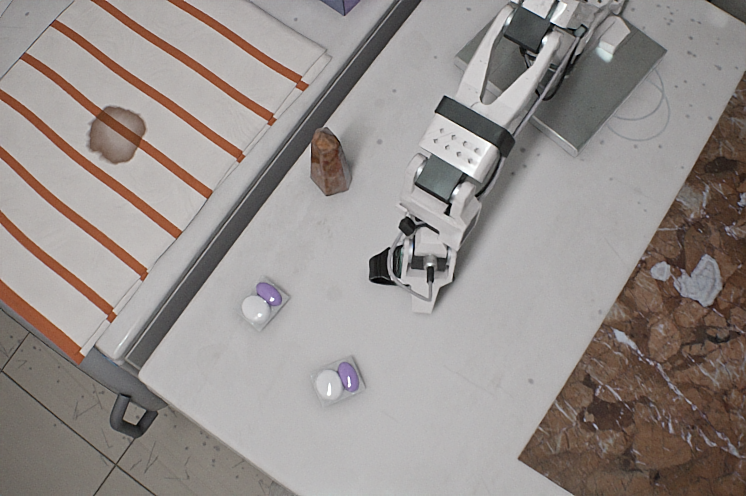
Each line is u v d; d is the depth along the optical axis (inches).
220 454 69.58
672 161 34.82
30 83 36.77
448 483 31.13
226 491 68.62
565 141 34.51
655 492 30.61
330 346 32.85
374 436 31.75
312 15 37.44
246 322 33.23
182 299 35.64
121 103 36.27
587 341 32.61
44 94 36.56
